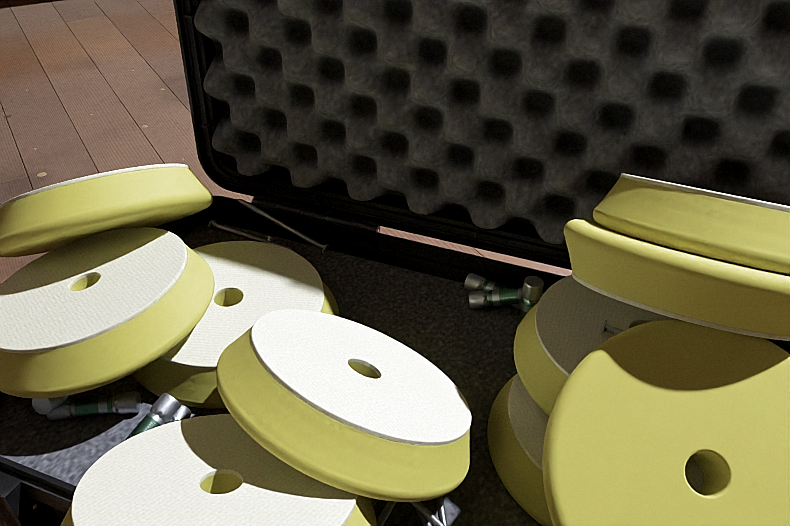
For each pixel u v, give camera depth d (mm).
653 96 462
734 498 326
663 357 346
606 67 458
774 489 327
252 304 481
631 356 346
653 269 336
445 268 558
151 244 473
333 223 583
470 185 541
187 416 433
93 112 1106
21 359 399
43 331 408
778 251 327
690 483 371
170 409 418
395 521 386
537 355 413
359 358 401
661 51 434
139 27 1436
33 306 434
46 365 397
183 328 425
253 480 339
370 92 529
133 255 465
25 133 1044
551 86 474
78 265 467
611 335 417
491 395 462
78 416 435
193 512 314
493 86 491
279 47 541
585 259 374
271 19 526
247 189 620
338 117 550
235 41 552
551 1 439
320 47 517
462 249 820
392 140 560
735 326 334
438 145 533
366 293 545
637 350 347
